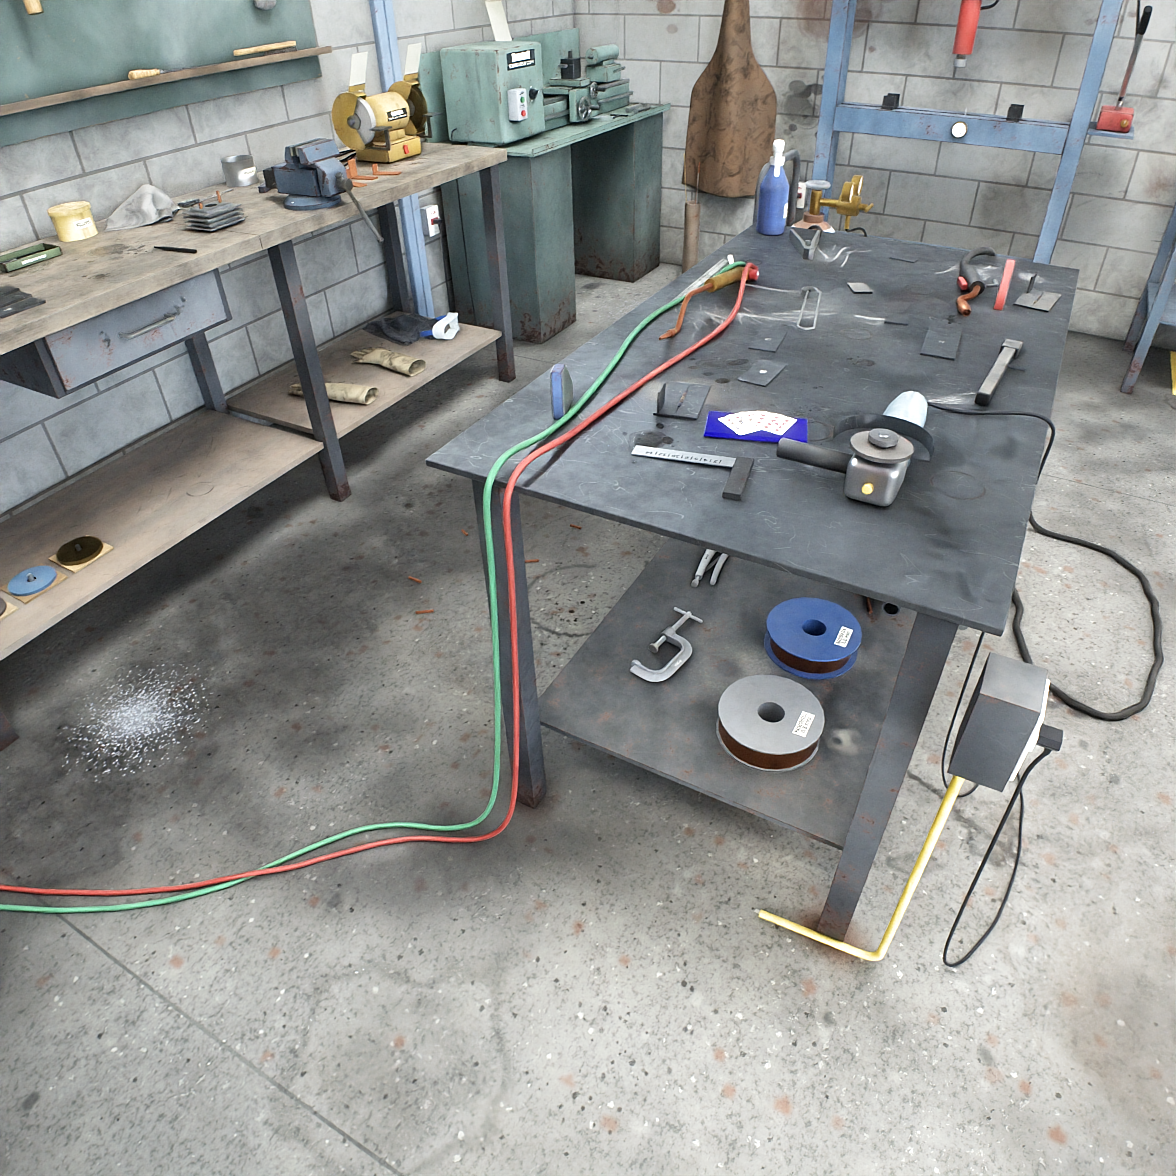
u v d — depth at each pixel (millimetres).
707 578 1940
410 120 2767
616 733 1574
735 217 4169
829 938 1446
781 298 1674
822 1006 1379
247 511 2634
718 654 1738
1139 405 3100
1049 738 959
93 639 2161
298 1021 1376
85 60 2091
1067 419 3013
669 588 1914
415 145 2749
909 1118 1235
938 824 1137
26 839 1666
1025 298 1655
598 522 2538
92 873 1604
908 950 1452
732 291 1711
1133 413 3048
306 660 2083
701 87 3871
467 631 2157
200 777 1794
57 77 2044
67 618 2232
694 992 1406
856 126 3361
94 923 1518
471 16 3354
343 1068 1315
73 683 2031
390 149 2610
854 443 1043
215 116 2502
